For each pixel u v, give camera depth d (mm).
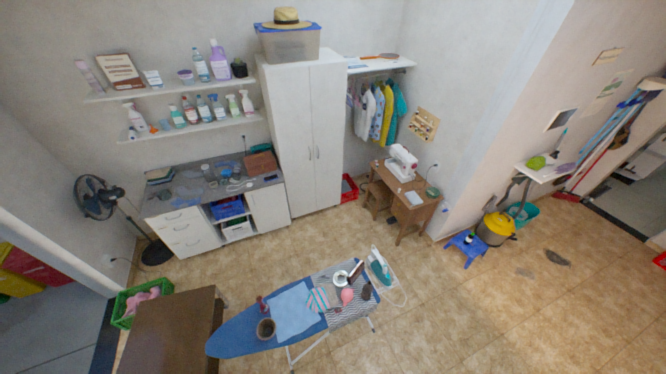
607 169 3114
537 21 1394
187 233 2375
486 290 2500
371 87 2626
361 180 3760
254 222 2957
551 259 2786
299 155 2415
